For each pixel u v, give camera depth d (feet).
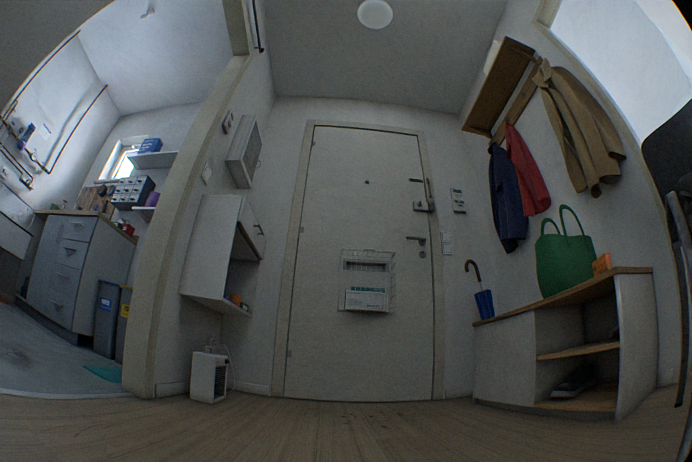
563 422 1.586
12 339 1.336
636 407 0.865
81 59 4.456
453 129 7.550
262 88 6.303
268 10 4.983
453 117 7.803
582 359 2.411
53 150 4.600
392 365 4.910
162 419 1.869
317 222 6.074
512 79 4.295
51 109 4.004
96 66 5.242
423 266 5.747
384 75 6.878
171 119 7.485
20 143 2.942
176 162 3.591
